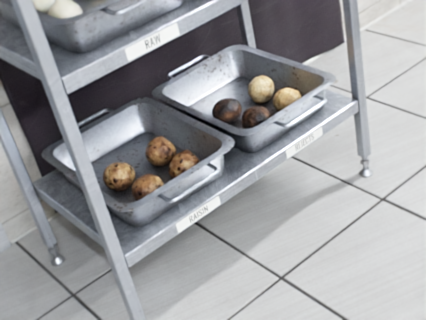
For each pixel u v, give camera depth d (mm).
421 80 1902
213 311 1366
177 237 1566
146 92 1759
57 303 1469
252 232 1531
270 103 1555
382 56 2047
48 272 1556
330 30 2099
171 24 1135
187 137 1450
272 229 1526
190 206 1312
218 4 1181
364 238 1452
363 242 1443
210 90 1648
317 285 1370
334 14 2085
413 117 1769
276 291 1378
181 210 1307
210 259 1487
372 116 1807
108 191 1400
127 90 1719
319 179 1637
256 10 1892
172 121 1474
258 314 1339
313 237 1482
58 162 1400
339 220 1510
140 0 1061
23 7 970
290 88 1487
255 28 1911
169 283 1452
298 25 2022
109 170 1370
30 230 1682
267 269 1434
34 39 995
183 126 1446
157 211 1290
